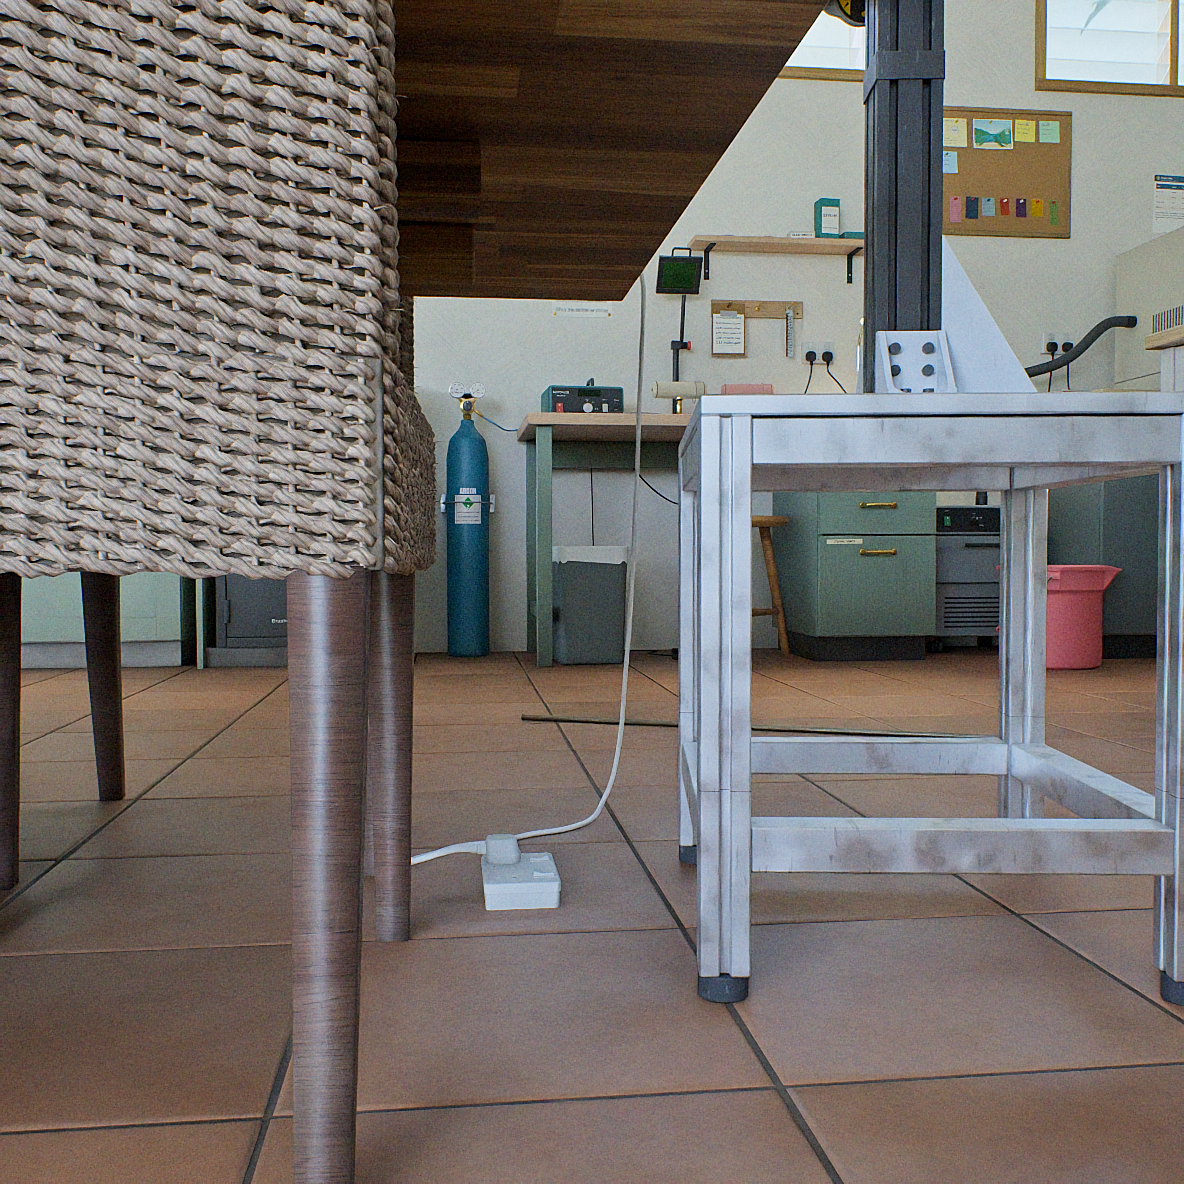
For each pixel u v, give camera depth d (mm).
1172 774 910
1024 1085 779
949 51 4230
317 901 640
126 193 613
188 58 608
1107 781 1092
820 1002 922
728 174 4148
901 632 3686
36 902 1188
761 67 874
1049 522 4028
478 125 993
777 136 4164
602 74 887
